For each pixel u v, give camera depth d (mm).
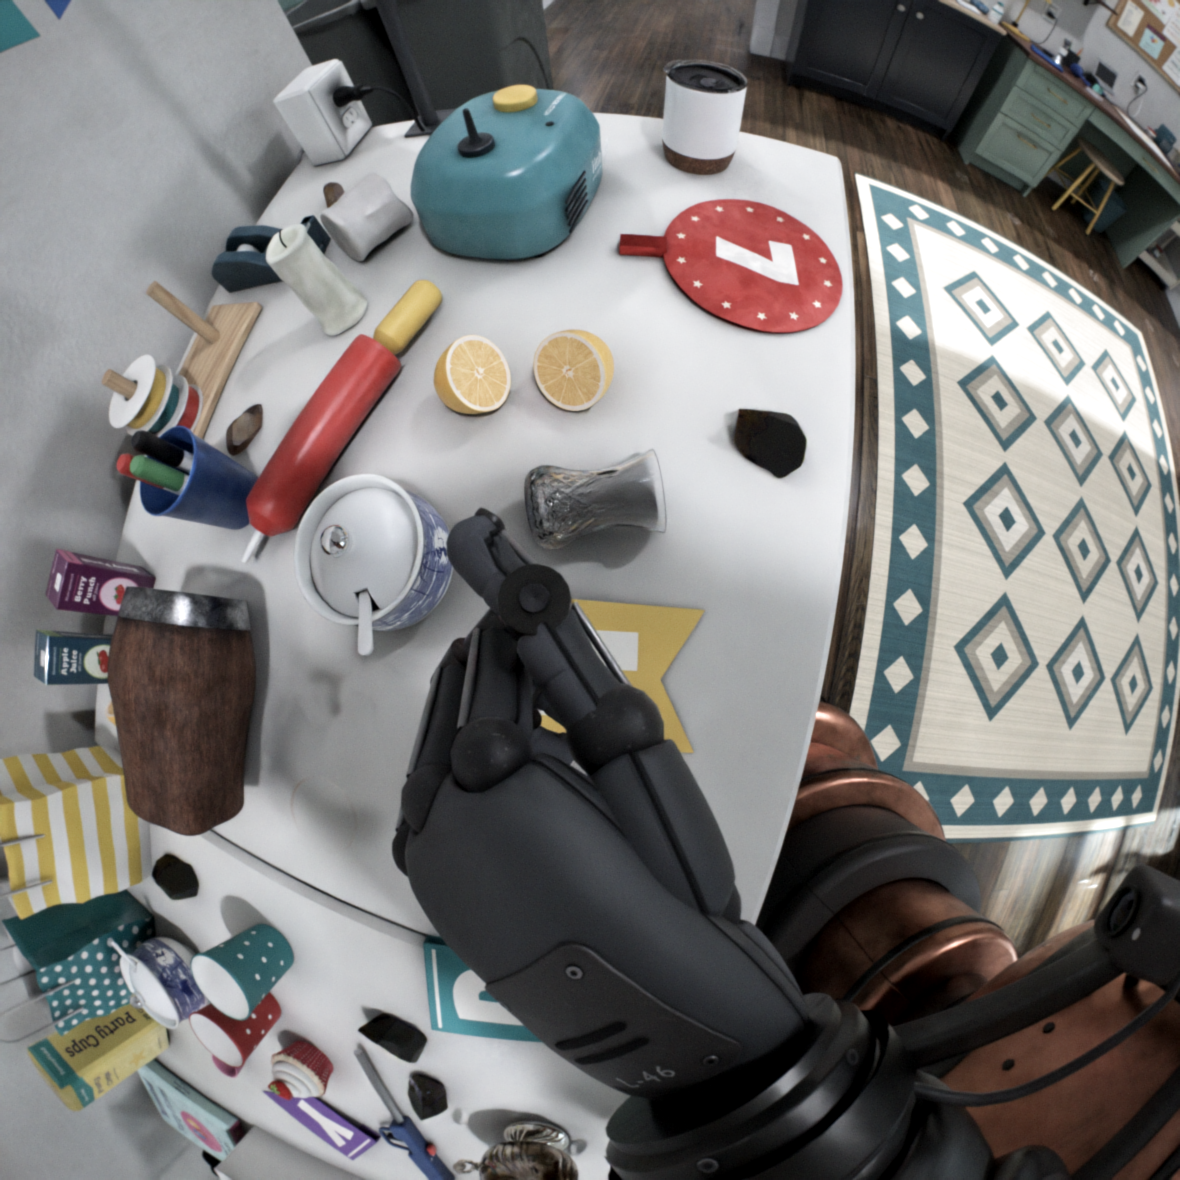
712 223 385
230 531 386
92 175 199
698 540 354
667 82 308
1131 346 1061
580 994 60
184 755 257
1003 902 897
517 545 100
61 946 202
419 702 354
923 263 1153
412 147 441
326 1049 314
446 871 71
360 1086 305
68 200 188
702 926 65
